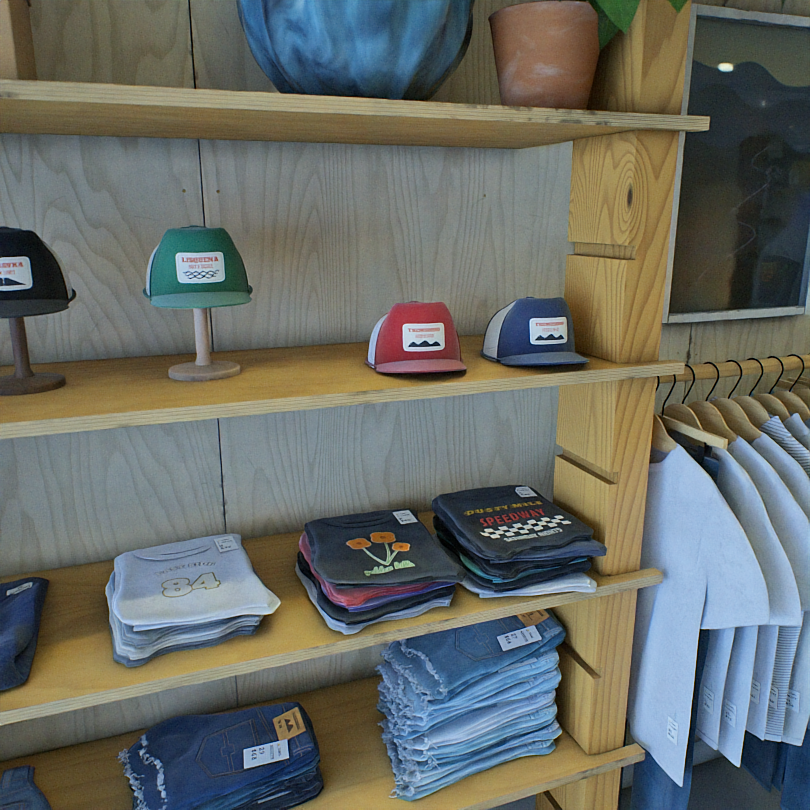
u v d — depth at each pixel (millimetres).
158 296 1158
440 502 1524
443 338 1251
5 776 1468
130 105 930
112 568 1468
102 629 1254
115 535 1504
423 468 1721
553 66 1163
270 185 1443
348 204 1507
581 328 1418
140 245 1386
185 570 1312
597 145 1318
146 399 1078
